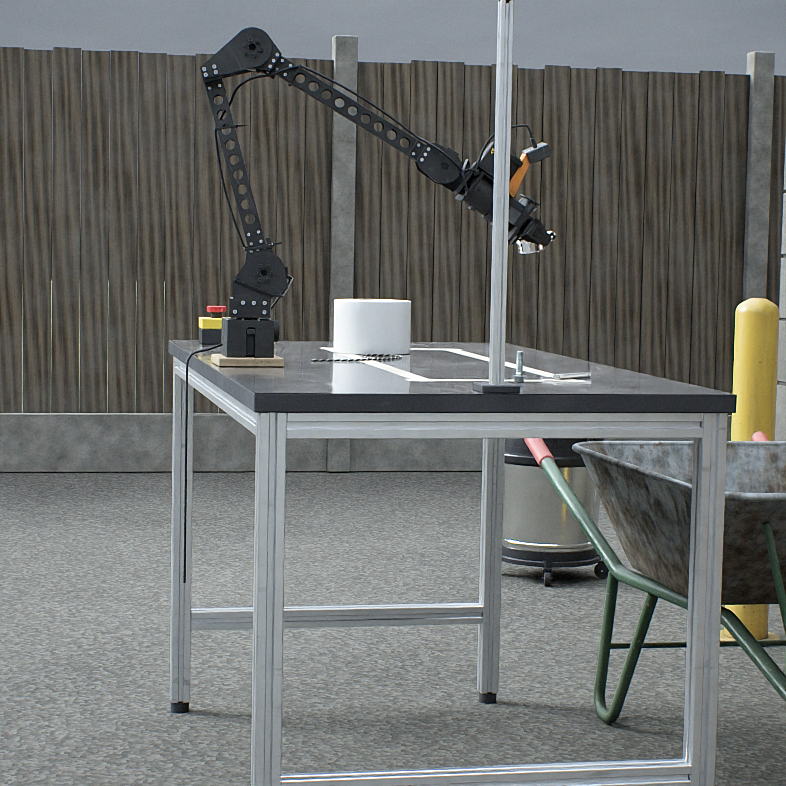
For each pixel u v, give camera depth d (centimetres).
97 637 496.1
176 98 823.5
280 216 835.6
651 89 860.0
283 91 831.2
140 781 367.5
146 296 828.8
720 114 866.6
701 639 303.1
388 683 451.8
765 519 346.8
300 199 836.5
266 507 287.1
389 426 290.8
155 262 828.2
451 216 848.9
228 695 437.0
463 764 383.9
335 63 830.7
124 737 399.1
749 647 362.2
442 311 851.8
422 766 381.8
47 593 554.4
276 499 287.3
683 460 426.0
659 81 860.3
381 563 616.3
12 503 733.3
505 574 600.8
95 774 371.6
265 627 288.6
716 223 870.6
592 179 859.2
